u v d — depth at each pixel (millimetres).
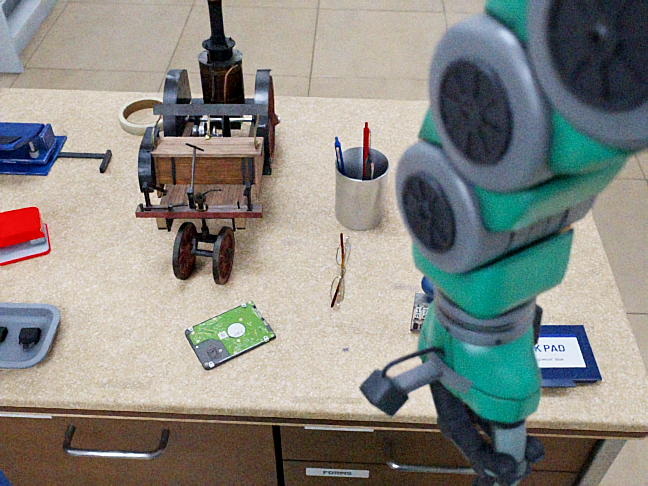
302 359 853
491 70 259
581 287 943
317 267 966
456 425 465
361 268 965
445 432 471
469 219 314
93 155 1135
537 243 357
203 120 1096
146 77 2770
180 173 946
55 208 1049
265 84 1032
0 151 1118
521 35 246
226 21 3115
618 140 217
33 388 820
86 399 811
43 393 815
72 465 987
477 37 260
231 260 955
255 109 965
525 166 262
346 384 828
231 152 934
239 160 939
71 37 2998
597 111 221
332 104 1258
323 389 823
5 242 951
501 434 424
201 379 831
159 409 814
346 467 957
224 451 939
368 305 917
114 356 854
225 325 882
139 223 1027
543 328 873
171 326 889
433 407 806
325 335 880
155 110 964
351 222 1009
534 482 966
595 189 317
